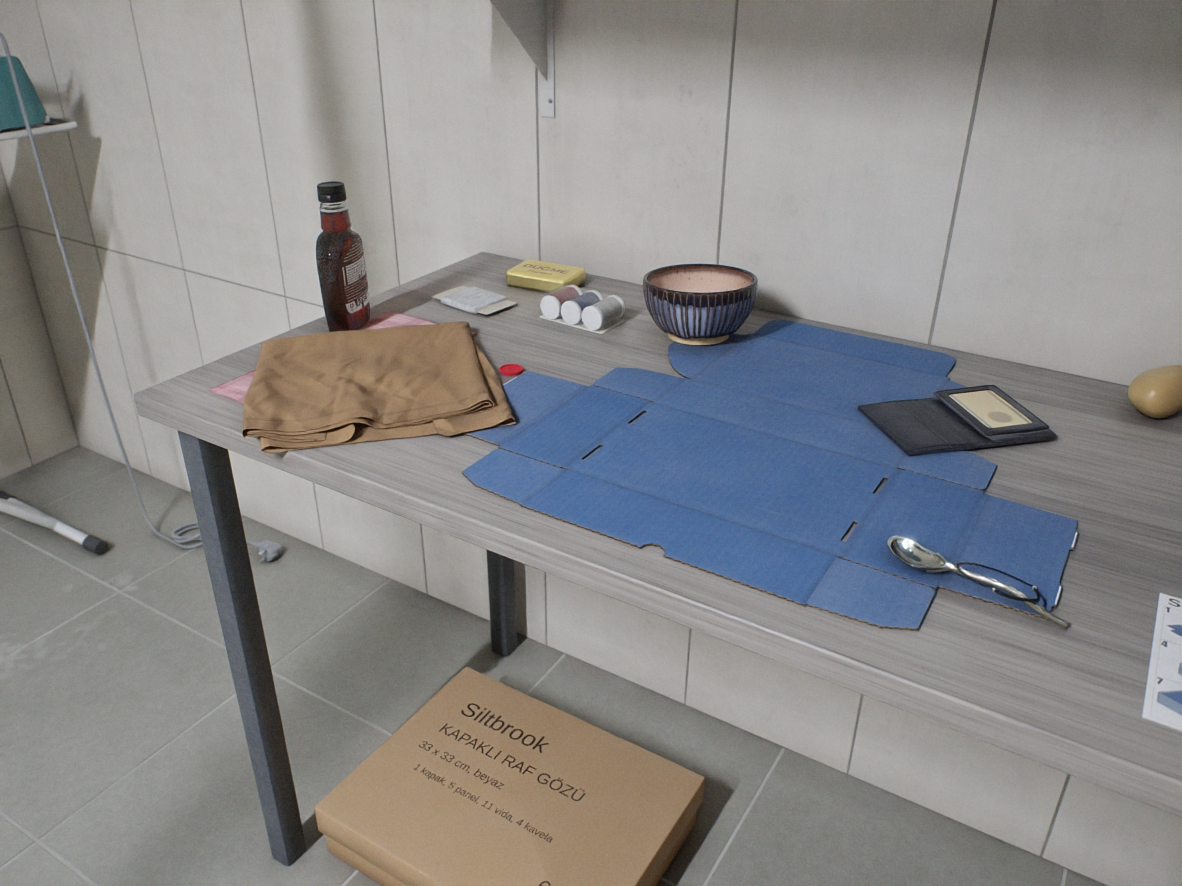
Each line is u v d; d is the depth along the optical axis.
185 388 1.075
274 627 1.907
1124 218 1.049
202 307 2.017
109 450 2.484
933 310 1.201
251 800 1.529
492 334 1.227
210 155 1.808
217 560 1.162
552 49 1.333
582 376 1.115
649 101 1.291
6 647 1.845
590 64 1.315
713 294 1.129
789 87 1.184
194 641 1.867
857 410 1.037
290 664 1.812
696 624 0.750
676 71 1.254
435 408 1.015
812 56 1.155
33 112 1.811
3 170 2.212
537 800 1.412
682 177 1.310
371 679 1.778
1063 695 0.656
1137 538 0.828
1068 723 0.633
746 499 0.872
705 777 1.581
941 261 1.172
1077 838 1.402
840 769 1.592
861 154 1.171
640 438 0.974
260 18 1.602
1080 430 1.007
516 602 1.861
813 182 1.217
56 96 1.990
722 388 1.083
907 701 0.673
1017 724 0.634
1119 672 0.677
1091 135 1.034
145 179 1.943
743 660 1.609
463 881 1.290
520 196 1.467
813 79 1.165
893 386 1.093
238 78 1.686
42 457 2.478
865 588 0.756
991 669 0.678
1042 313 1.134
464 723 1.547
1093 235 1.072
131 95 1.860
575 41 1.313
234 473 2.211
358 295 1.212
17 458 2.422
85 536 2.131
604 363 1.149
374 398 1.043
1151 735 0.624
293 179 1.716
